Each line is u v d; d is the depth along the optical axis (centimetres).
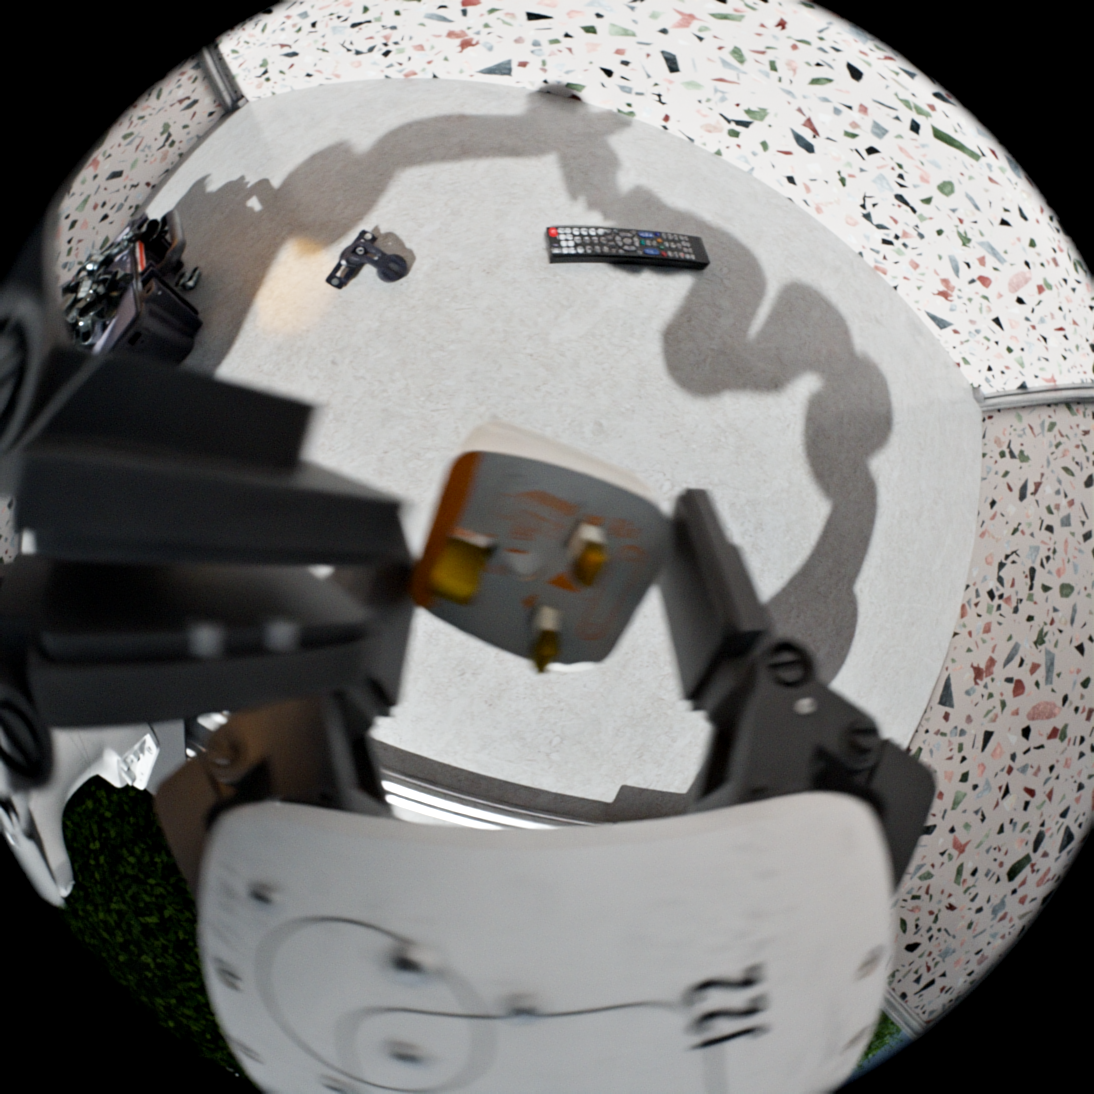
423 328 40.3
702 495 8.9
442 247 39.4
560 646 10.6
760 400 45.9
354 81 31.5
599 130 39.6
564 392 42.9
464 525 9.2
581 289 42.0
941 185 17.4
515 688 44.9
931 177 17.6
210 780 5.2
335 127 33.7
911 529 51.7
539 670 8.7
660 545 9.5
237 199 33.1
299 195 35.2
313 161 34.5
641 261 41.4
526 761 45.8
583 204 40.9
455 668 43.9
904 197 26.5
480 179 38.8
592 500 9.0
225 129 27.6
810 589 49.1
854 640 51.3
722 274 44.0
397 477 41.4
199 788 5.0
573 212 40.9
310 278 37.5
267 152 32.2
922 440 51.1
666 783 48.7
